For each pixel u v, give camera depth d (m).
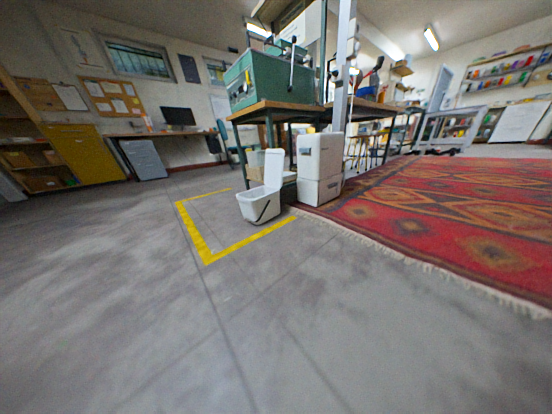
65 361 0.387
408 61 2.902
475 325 0.393
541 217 0.793
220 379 0.337
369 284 0.521
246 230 0.900
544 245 0.615
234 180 2.137
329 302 0.475
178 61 2.780
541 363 0.324
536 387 0.295
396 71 2.970
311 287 0.527
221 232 0.900
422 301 0.457
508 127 3.403
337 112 1.172
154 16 2.212
